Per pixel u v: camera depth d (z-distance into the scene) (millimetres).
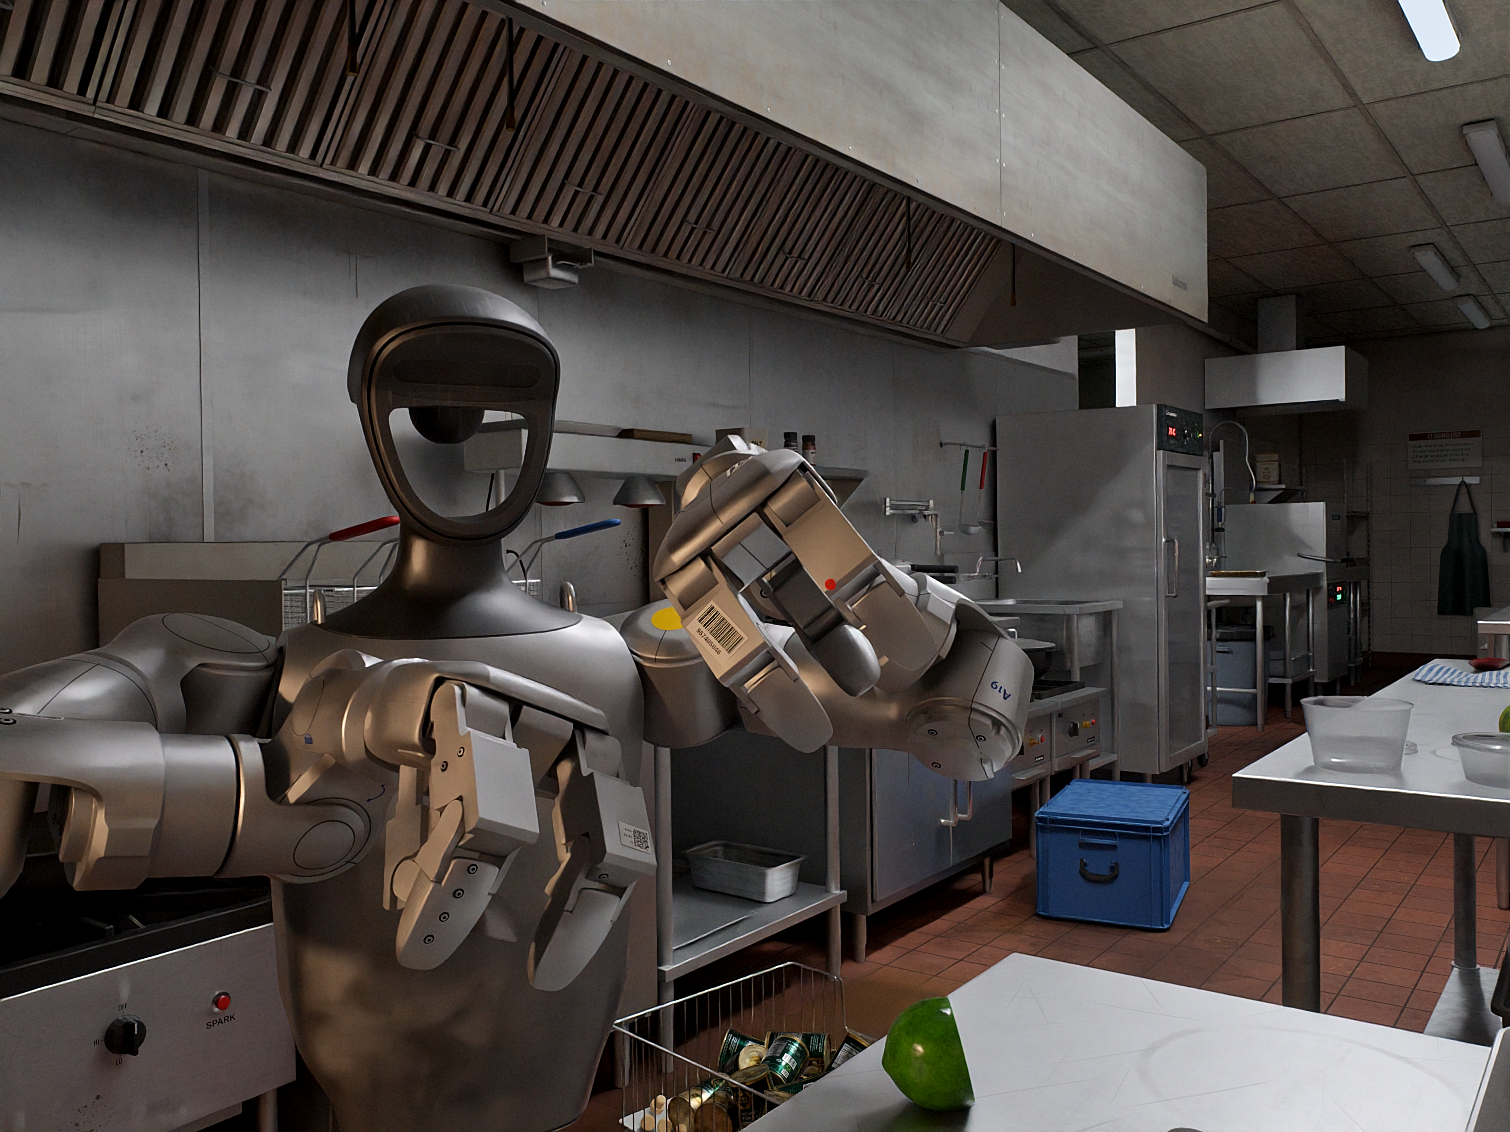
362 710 497
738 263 3963
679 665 729
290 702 639
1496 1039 594
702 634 519
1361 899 3954
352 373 684
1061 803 3964
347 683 507
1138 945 3536
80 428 2459
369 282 3013
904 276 4675
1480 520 10344
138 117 2423
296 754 524
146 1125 1814
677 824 3754
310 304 2881
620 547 3737
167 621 634
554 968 444
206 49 2431
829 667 565
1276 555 8683
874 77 2724
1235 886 4121
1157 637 5368
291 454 2838
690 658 731
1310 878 1399
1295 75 4615
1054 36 4230
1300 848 1400
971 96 3110
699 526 538
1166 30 4180
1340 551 8879
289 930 645
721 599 521
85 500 2466
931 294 4878
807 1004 3112
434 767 422
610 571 3701
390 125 2831
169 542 2468
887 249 4472
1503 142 5394
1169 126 5166
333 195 2875
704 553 552
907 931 3691
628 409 3769
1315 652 8537
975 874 4312
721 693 752
